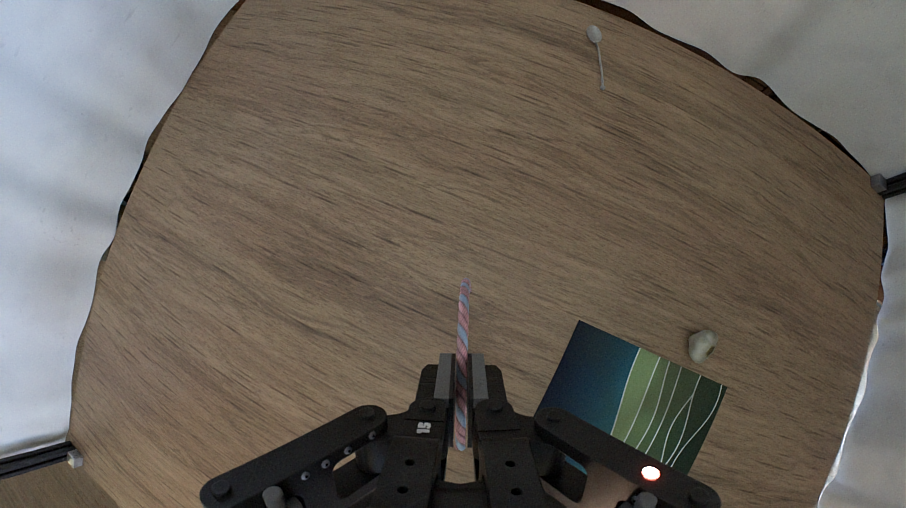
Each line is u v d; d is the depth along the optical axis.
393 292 0.471
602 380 0.437
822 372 0.409
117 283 0.499
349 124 0.510
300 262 0.484
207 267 0.491
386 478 0.070
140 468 0.447
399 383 0.453
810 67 0.386
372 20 0.540
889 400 0.328
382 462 0.098
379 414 0.102
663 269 0.455
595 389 0.436
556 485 0.093
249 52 0.549
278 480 0.071
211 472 0.443
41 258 0.378
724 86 0.491
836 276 0.431
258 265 0.487
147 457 0.450
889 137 0.356
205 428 0.454
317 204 0.494
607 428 0.427
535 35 0.518
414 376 0.453
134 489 0.441
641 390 0.431
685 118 0.485
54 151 0.347
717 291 0.445
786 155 0.467
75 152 0.386
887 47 0.246
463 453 0.434
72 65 0.325
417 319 0.464
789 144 0.470
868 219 0.438
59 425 0.438
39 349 0.397
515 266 0.467
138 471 0.446
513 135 0.494
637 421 0.425
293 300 0.476
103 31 0.342
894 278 0.386
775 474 0.391
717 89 0.491
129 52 0.405
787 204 0.455
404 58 0.523
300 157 0.507
